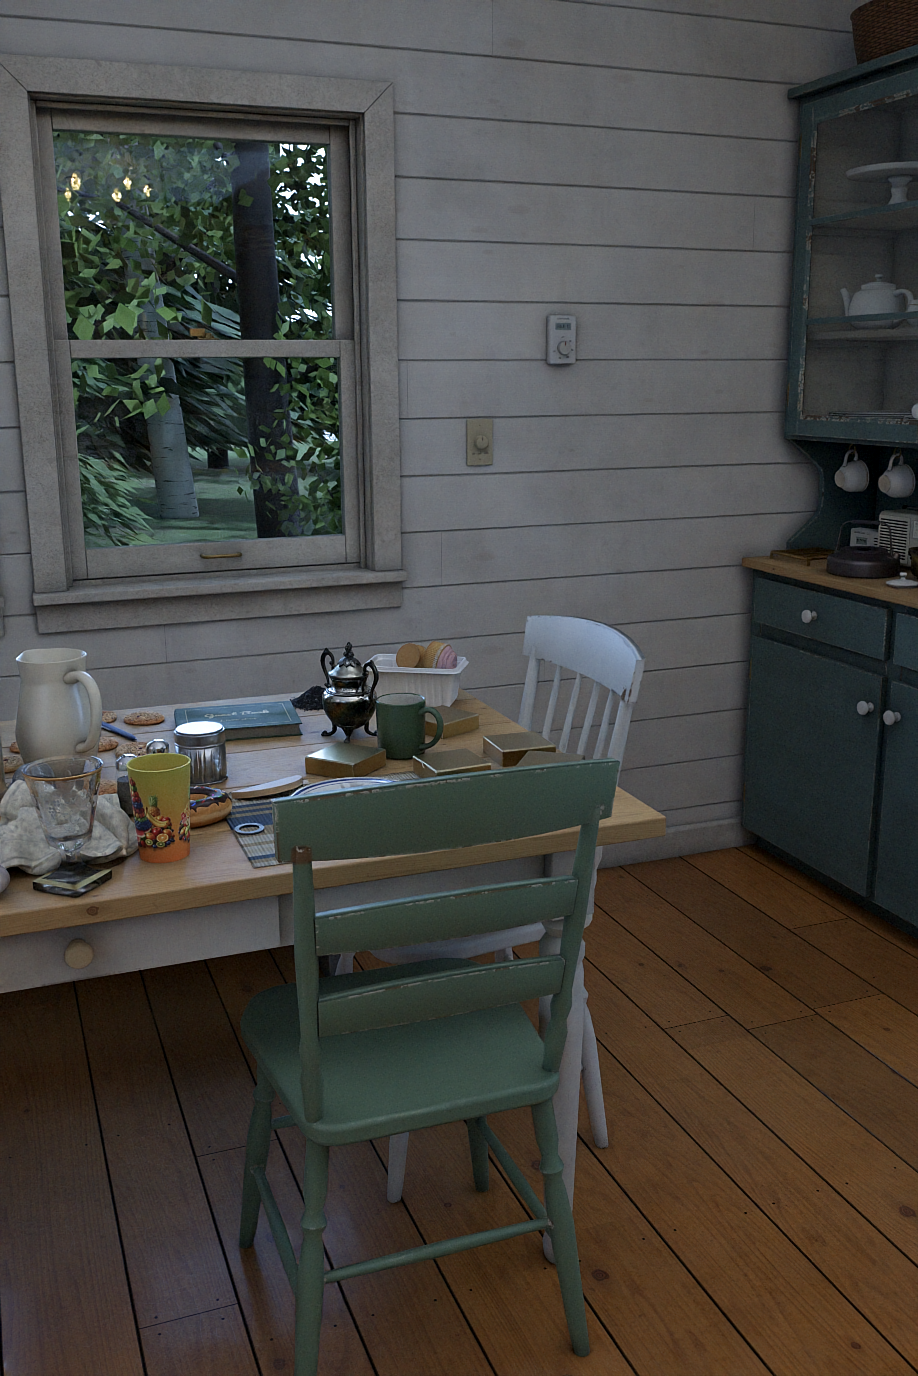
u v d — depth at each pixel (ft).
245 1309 6.166
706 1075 8.217
